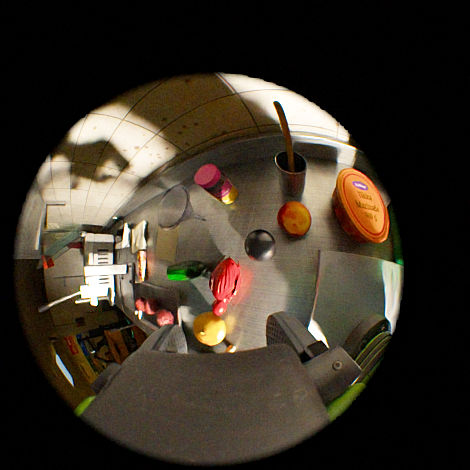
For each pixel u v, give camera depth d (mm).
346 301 138
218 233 314
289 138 74
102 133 81
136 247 521
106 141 114
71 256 1722
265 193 239
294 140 121
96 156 146
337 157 87
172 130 153
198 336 295
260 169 234
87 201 371
